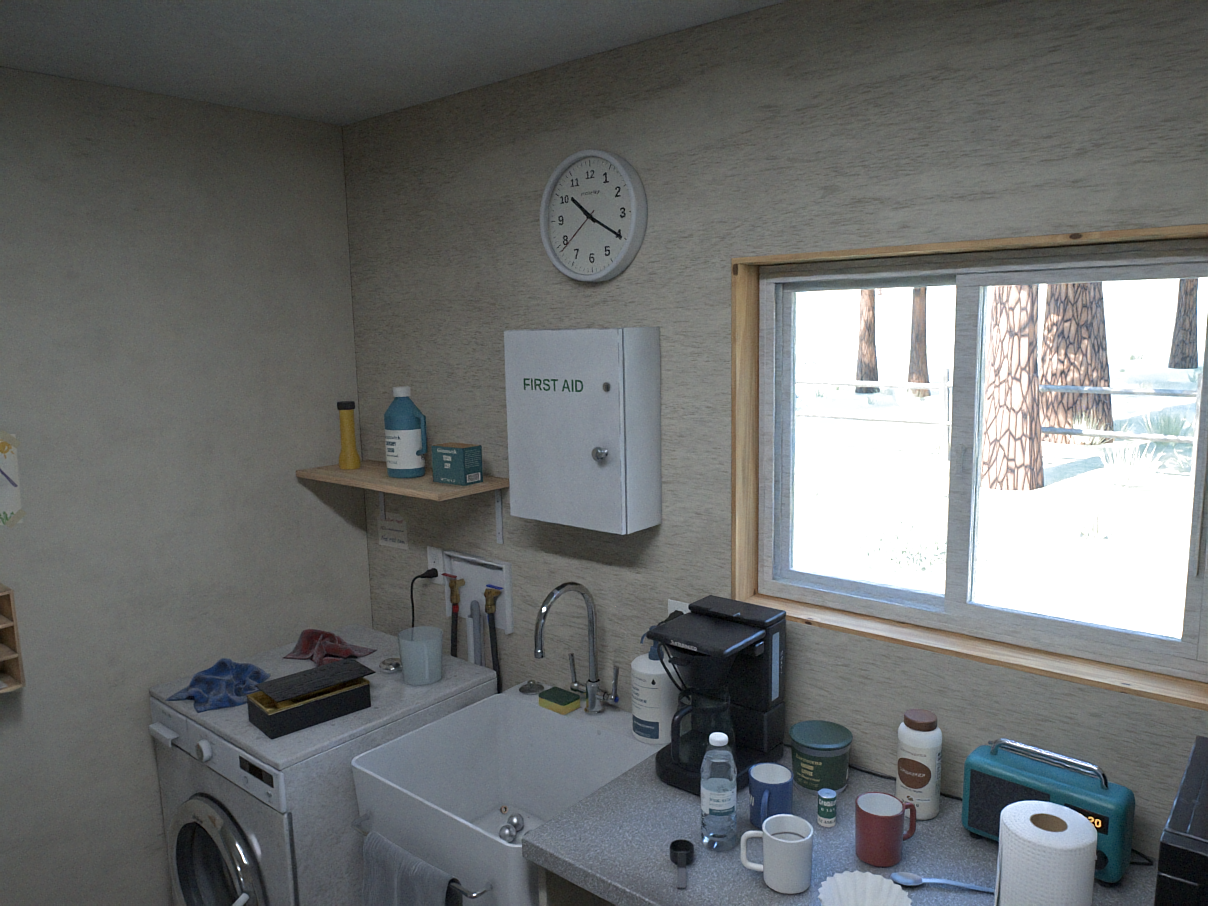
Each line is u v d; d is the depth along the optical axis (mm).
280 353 2590
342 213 2711
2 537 2075
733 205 1850
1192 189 1334
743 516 1971
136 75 2100
